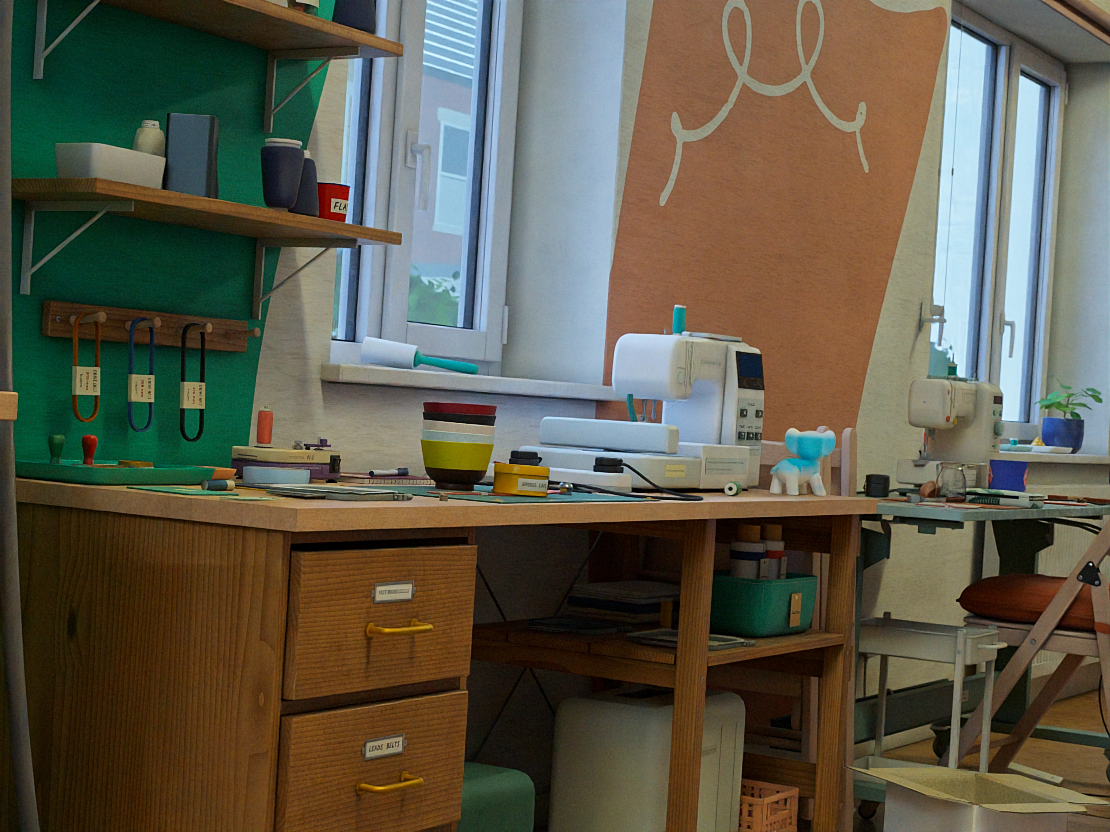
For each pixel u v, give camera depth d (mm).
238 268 3184
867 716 4607
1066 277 7422
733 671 4113
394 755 2610
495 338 4248
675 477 3567
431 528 2684
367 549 2540
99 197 2671
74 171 2686
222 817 2455
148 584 2528
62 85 2841
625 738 3502
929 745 5756
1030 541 5379
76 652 2590
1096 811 4891
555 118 4264
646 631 3629
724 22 4554
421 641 2647
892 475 5565
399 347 3748
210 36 3097
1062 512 4637
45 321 2827
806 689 4025
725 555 4172
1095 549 4590
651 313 4341
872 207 5338
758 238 4765
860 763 4581
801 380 5018
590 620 3860
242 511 2436
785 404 4946
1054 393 7141
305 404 3347
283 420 3300
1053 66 7269
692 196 4470
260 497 2549
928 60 5617
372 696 2592
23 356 2808
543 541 4015
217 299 3146
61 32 2834
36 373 2830
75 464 2756
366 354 3751
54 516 2617
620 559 4164
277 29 3018
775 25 4778
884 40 5343
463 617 2729
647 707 3518
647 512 3129
